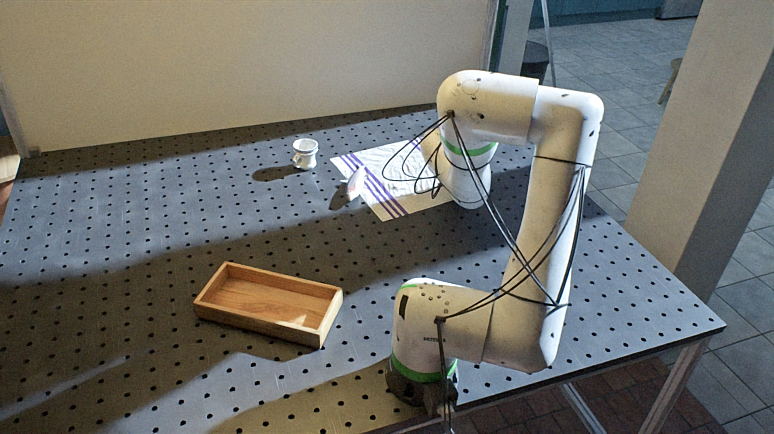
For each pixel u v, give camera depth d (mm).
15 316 1316
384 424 1129
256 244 1555
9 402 1134
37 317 1316
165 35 1815
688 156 2028
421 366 1106
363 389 1193
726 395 2293
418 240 1594
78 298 1370
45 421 1104
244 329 1312
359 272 1481
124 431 1095
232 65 1942
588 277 1496
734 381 2350
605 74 4923
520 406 2221
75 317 1321
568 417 2188
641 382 2333
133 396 1158
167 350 1255
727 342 2521
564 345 1308
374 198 1747
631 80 4842
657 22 6151
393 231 1622
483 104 1009
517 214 1709
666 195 2156
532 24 5753
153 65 1855
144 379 1192
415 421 1155
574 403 1992
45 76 1765
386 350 1279
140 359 1233
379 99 2207
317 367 1234
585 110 986
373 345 1289
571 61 5135
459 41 2177
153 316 1333
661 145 2137
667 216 2169
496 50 3176
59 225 1589
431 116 2200
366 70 2118
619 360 1296
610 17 6029
